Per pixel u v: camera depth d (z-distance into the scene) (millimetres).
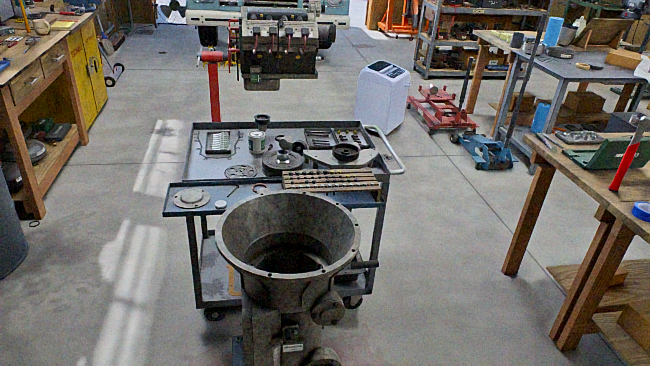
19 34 3218
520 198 3492
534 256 2890
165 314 2287
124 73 5328
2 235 2365
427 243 2931
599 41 4316
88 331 2168
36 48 2964
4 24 3365
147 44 6436
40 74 2913
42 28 3208
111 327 2197
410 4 7591
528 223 2530
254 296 1271
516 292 2595
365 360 2132
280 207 1447
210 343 2156
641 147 1996
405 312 2407
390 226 3064
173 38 6805
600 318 2167
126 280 2471
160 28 7272
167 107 4549
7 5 3473
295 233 1460
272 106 4758
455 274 2692
